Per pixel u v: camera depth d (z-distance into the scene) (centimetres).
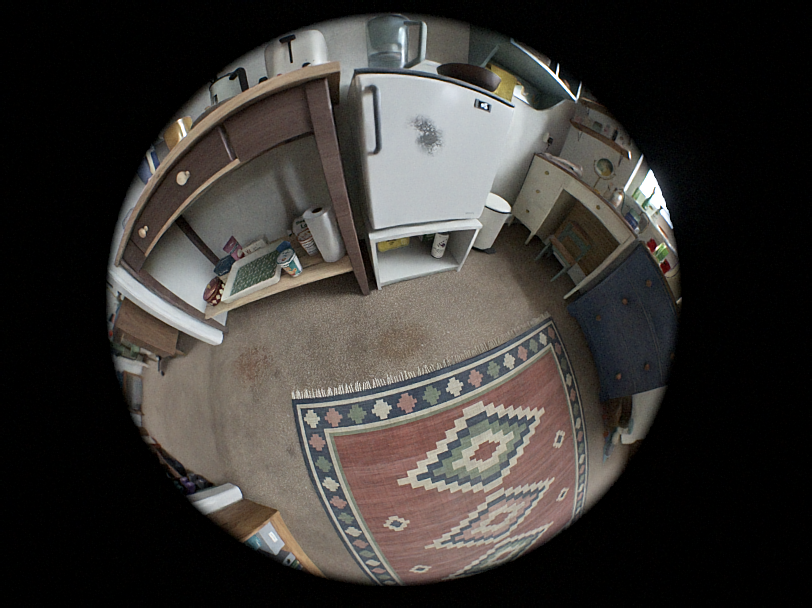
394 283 84.3
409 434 48.4
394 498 31.8
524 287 82.6
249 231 67.1
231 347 63.8
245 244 66.4
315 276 60.5
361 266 60.3
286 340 68.4
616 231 24.6
